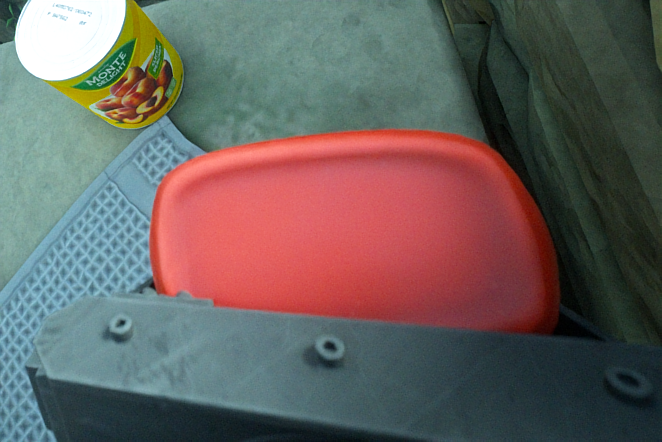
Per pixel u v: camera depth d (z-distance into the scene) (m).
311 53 0.319
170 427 0.098
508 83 0.306
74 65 0.277
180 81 0.349
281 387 0.080
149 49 0.302
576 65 0.194
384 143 0.104
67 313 0.106
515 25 0.278
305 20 0.330
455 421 0.069
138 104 0.322
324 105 0.304
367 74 0.299
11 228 0.376
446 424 0.069
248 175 0.114
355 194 0.104
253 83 0.330
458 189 0.098
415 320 0.093
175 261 0.113
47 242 0.351
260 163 0.113
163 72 0.323
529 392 0.071
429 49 0.288
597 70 0.182
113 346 0.095
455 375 0.075
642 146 0.168
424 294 0.094
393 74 0.292
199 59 0.356
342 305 0.099
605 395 0.068
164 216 0.118
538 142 0.260
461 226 0.095
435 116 0.274
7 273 0.363
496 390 0.072
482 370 0.075
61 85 0.286
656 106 0.166
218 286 0.109
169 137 0.339
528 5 0.231
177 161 0.327
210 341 0.091
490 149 0.100
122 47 0.276
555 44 0.210
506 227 0.092
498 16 0.299
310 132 0.301
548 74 0.229
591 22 0.185
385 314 0.096
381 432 0.070
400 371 0.078
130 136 0.358
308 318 0.091
